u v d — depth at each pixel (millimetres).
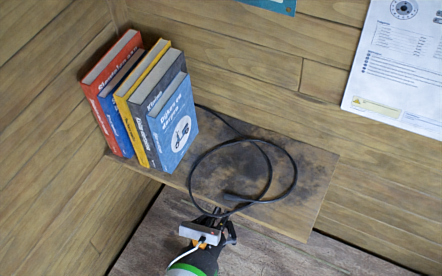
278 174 908
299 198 871
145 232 1258
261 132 977
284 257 1194
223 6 752
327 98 813
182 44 887
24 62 680
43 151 796
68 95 807
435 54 625
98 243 1119
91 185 989
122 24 877
